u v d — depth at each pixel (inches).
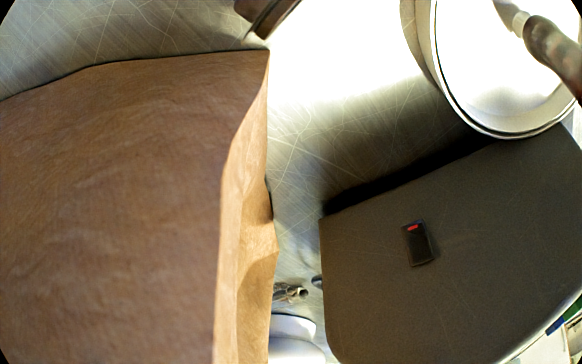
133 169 2.42
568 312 3.65
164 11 4.13
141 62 4.58
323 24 4.49
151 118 2.92
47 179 2.40
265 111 5.56
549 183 4.39
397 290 5.44
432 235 5.65
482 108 5.31
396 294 5.40
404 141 6.31
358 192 7.49
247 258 6.83
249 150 5.49
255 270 7.69
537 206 4.39
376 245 6.32
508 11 3.63
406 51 4.77
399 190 6.77
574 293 3.03
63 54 4.32
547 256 3.78
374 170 6.94
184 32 4.47
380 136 6.22
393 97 5.51
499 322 3.81
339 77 5.24
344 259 6.59
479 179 5.60
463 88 5.02
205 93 3.37
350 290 6.05
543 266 3.75
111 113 3.08
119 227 2.02
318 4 4.22
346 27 4.51
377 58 4.92
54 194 2.19
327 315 6.03
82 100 3.92
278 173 6.99
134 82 3.84
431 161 6.73
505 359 3.40
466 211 5.44
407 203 6.44
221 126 2.97
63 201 2.11
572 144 4.28
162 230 2.10
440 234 5.55
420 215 6.08
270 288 7.93
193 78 3.69
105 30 4.17
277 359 11.82
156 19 4.22
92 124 3.03
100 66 4.54
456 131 6.05
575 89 2.53
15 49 3.81
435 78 4.70
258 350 5.78
